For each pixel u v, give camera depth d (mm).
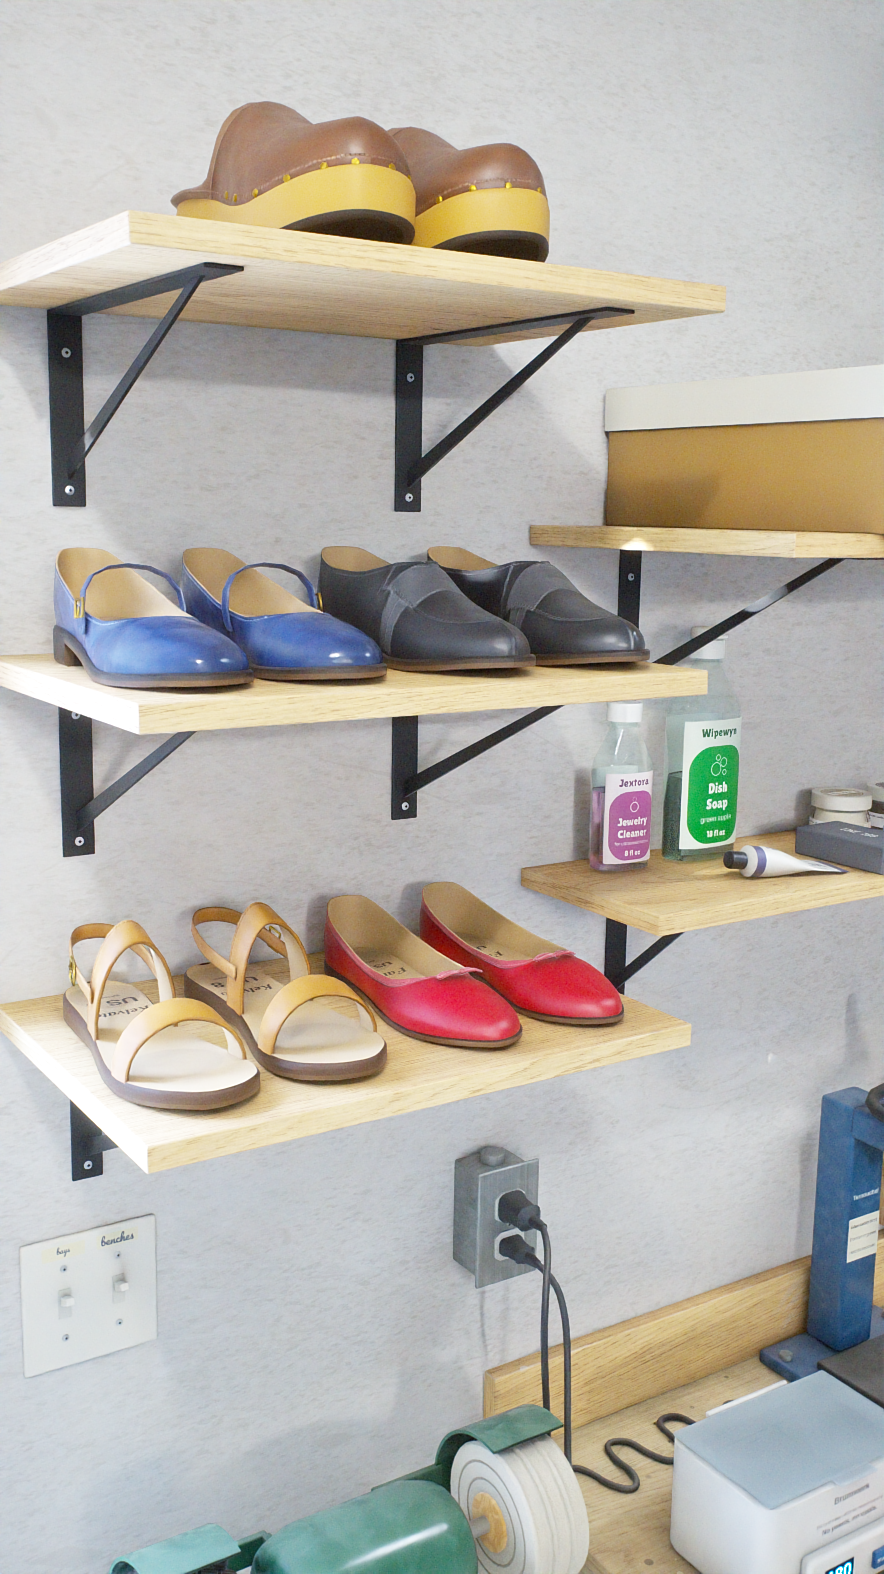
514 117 1298
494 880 1416
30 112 1079
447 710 982
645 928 1281
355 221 917
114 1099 985
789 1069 1684
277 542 1239
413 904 1370
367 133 908
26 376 1107
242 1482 1367
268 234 863
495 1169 1407
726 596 1520
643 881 1383
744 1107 1653
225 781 1247
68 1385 1256
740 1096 1647
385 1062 1042
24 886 1167
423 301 1029
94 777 1184
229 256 856
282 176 922
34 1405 1241
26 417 1112
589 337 1377
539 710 1160
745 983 1623
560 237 1343
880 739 1680
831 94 1491
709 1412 1389
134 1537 1314
